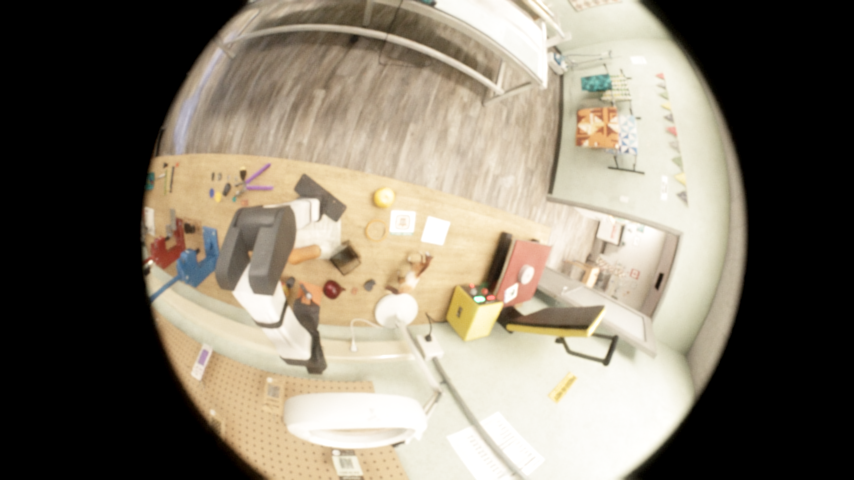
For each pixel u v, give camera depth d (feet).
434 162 4.855
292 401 0.203
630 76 2.381
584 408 1.005
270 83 1.824
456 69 4.129
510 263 2.516
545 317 2.110
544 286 4.372
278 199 1.313
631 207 3.971
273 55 1.339
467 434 0.934
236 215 0.366
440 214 2.267
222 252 0.273
